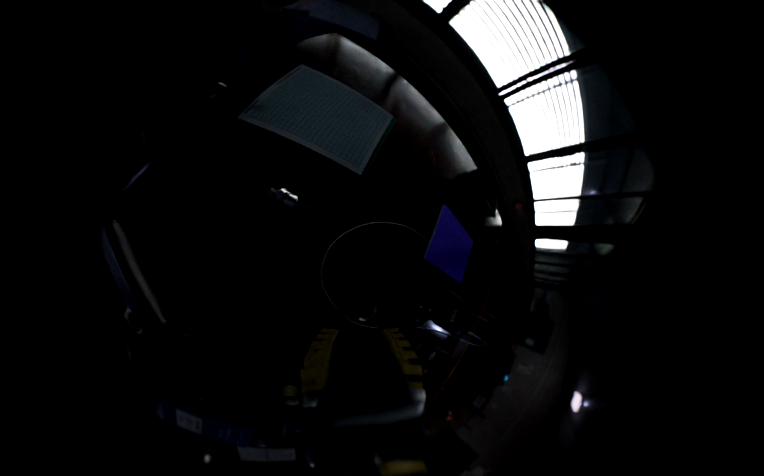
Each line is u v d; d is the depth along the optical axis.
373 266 0.257
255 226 0.156
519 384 1.586
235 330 0.132
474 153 0.955
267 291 0.167
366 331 0.257
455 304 0.347
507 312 1.747
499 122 0.587
